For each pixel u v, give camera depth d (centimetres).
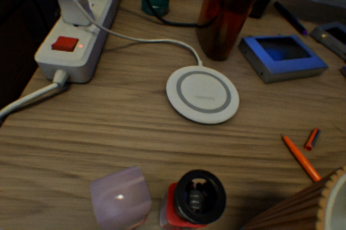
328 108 27.4
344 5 54.9
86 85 22.0
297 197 9.4
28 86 20.6
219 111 22.1
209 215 9.2
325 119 26.0
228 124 22.5
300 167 20.9
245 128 22.6
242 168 19.6
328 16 47.7
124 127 19.8
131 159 18.1
